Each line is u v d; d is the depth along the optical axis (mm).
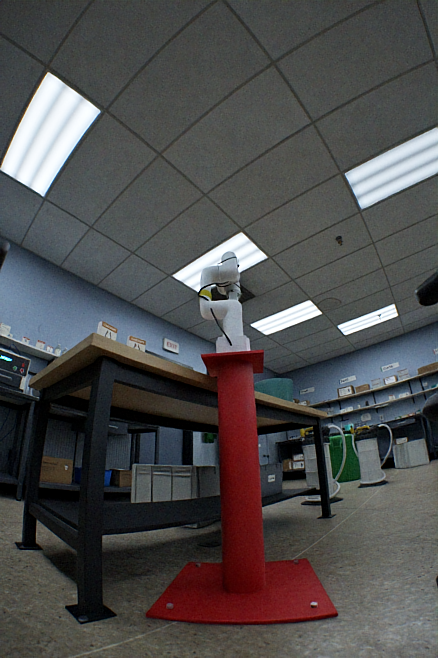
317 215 2800
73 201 2483
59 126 1785
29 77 1371
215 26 1277
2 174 2051
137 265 3418
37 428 994
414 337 5292
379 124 1856
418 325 5187
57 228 2762
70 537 548
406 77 1457
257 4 1141
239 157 2220
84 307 3453
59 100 1594
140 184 2408
